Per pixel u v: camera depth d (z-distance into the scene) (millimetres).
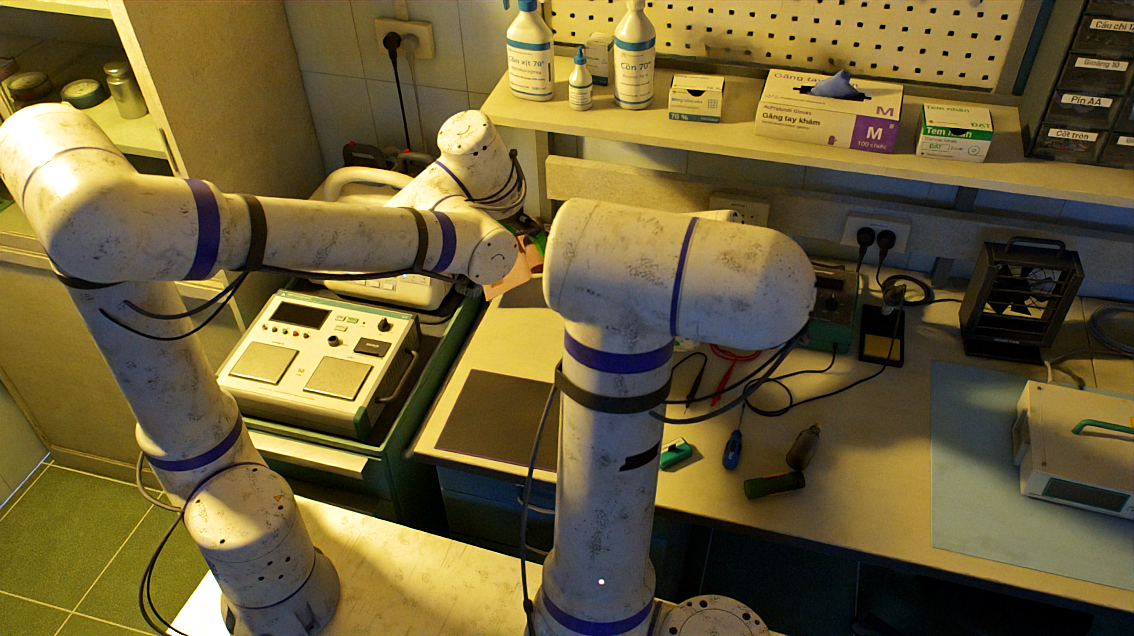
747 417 1686
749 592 2411
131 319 1243
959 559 1457
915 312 1884
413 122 2107
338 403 1726
